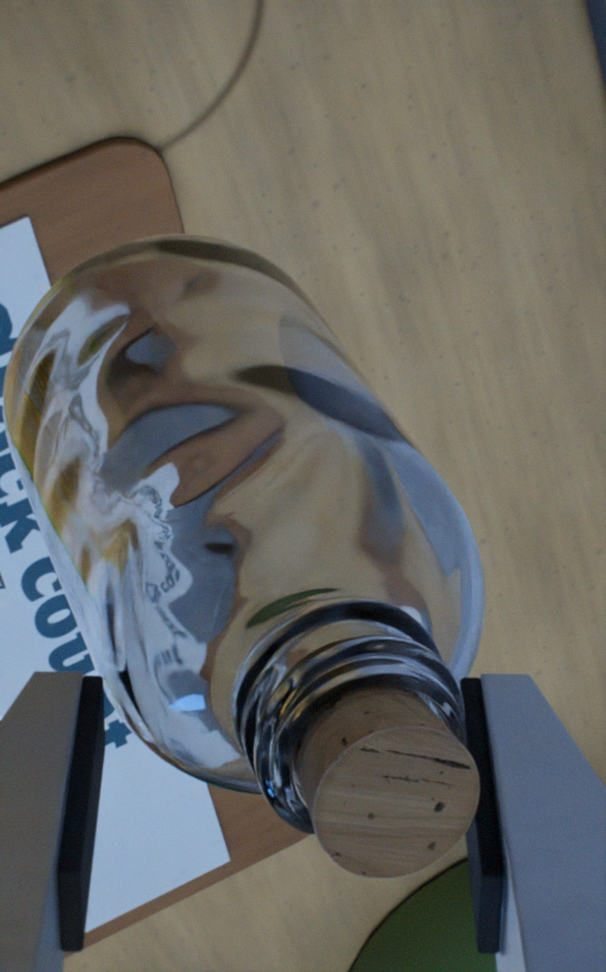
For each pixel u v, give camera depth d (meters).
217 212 0.545
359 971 0.714
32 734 0.239
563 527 0.651
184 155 0.533
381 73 0.543
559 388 0.622
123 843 0.641
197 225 0.545
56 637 0.590
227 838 0.659
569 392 0.624
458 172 0.568
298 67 0.532
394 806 0.222
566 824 0.226
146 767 0.629
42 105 0.510
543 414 0.624
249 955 0.696
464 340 0.598
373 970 0.709
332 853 0.223
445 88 0.553
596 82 0.571
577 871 0.218
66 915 0.225
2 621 0.580
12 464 0.555
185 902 0.672
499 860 0.225
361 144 0.551
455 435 0.615
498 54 0.554
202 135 0.532
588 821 0.226
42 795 0.229
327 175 0.552
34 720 0.242
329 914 0.701
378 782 0.221
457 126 0.560
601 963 0.206
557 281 0.601
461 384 0.606
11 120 0.509
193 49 0.518
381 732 0.219
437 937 0.699
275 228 0.554
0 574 0.572
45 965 0.213
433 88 0.551
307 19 0.526
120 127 0.522
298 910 0.694
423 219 0.571
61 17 0.501
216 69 0.524
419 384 0.600
